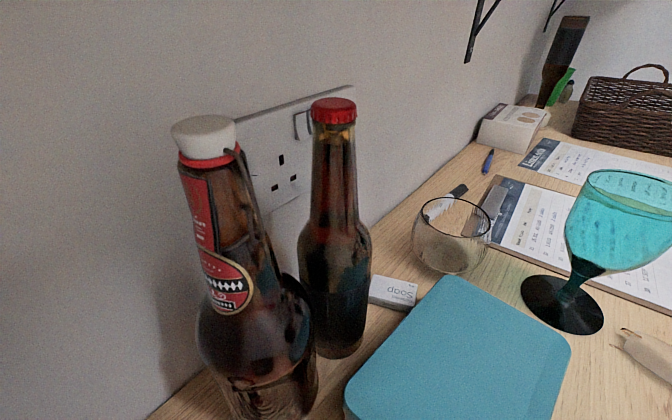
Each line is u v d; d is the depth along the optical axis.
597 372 0.290
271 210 0.272
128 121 0.167
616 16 0.886
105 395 0.223
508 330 0.260
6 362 0.168
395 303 0.337
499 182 0.569
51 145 0.147
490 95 0.721
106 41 0.147
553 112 0.911
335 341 0.272
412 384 0.223
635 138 0.679
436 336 0.255
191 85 0.185
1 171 0.138
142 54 0.160
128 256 0.196
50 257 0.164
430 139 0.528
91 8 0.139
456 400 0.215
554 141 0.732
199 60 0.183
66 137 0.150
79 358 0.198
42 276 0.165
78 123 0.151
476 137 0.771
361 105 0.331
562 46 0.789
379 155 0.407
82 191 0.163
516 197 0.526
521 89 0.986
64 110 0.145
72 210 0.163
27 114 0.137
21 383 0.178
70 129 0.150
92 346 0.201
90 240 0.175
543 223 0.468
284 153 0.257
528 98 1.026
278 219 0.298
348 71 0.292
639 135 0.676
